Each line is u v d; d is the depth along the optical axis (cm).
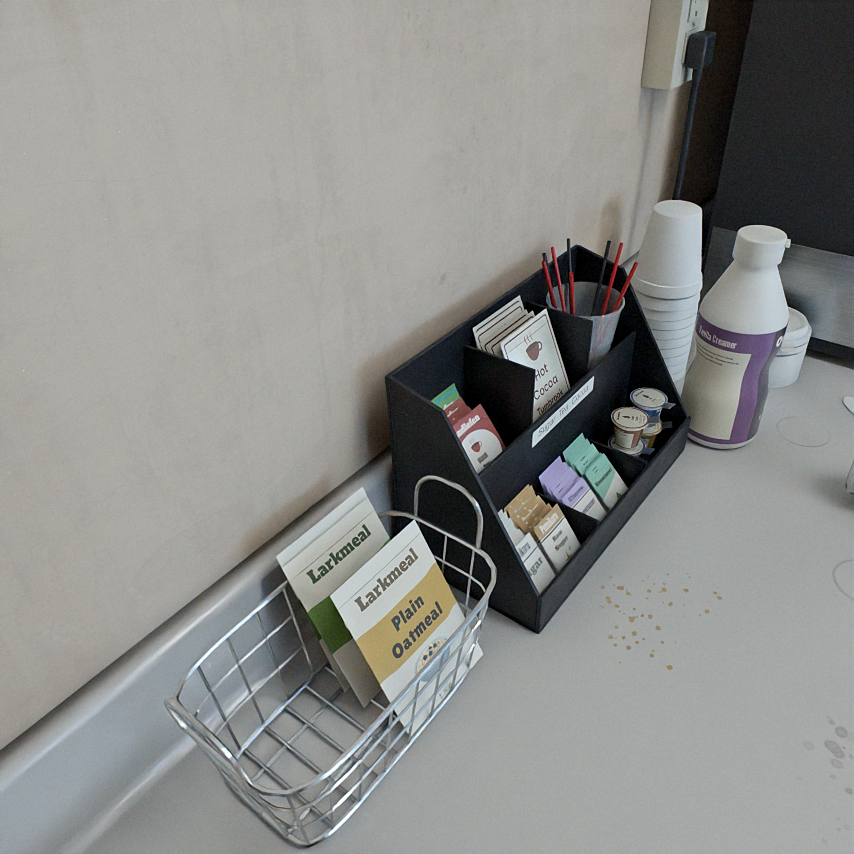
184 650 51.6
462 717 56.3
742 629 61.8
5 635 42.2
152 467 46.4
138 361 42.9
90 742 47.5
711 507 73.5
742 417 77.6
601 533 66.3
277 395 53.1
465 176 61.9
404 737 55.2
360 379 60.1
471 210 64.3
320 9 44.5
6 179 33.9
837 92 78.7
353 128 49.9
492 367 64.1
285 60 43.7
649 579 66.4
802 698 56.6
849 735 54.1
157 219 40.7
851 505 73.1
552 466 70.4
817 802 50.4
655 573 67.0
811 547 68.9
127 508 45.9
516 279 74.8
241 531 55.0
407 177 56.1
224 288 46.0
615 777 52.2
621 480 73.4
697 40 78.1
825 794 50.8
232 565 55.6
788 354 86.8
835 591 64.7
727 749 53.6
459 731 55.4
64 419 40.4
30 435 39.2
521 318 69.5
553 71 67.0
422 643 55.7
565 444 71.6
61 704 46.9
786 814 49.8
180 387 45.9
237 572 55.3
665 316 85.5
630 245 95.5
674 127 93.5
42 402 39.1
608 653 60.4
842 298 88.4
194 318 45.0
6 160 33.6
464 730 55.4
